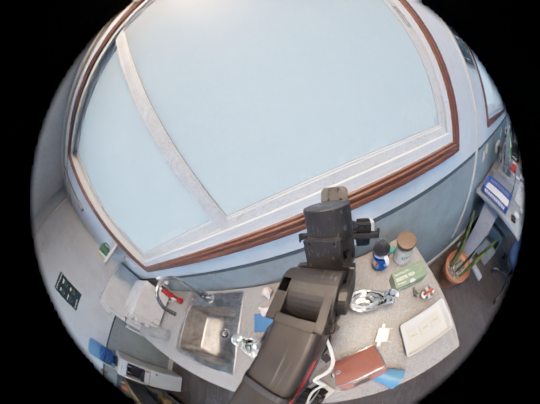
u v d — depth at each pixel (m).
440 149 0.270
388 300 0.276
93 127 0.237
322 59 0.222
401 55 0.154
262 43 0.201
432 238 0.553
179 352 0.384
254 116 0.311
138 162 0.388
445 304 0.150
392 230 0.482
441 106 0.198
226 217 0.470
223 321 0.704
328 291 0.104
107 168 0.380
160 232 0.592
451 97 0.138
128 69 0.145
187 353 0.382
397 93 0.238
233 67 0.237
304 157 0.367
